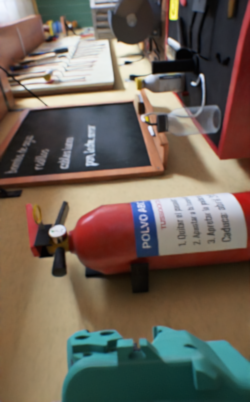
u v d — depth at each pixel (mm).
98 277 414
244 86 471
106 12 1580
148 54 1524
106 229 341
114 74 1430
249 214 345
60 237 365
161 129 569
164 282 401
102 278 412
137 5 1009
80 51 1862
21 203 577
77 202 568
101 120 905
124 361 76
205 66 615
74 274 422
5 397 297
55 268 341
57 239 365
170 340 91
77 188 610
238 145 552
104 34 1676
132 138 782
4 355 329
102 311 370
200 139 767
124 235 338
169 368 76
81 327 353
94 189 603
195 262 358
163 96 1090
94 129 849
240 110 501
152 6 1074
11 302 388
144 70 1462
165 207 357
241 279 397
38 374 310
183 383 75
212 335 335
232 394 75
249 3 408
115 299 383
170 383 75
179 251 342
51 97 1171
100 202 563
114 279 410
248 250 349
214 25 542
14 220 533
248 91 478
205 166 651
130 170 629
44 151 747
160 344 87
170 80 786
